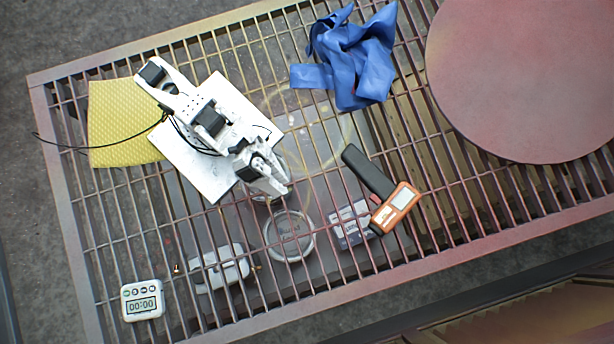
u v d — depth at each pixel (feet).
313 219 4.736
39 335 5.304
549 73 2.653
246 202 4.785
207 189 2.650
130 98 2.817
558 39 2.690
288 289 4.597
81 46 5.957
